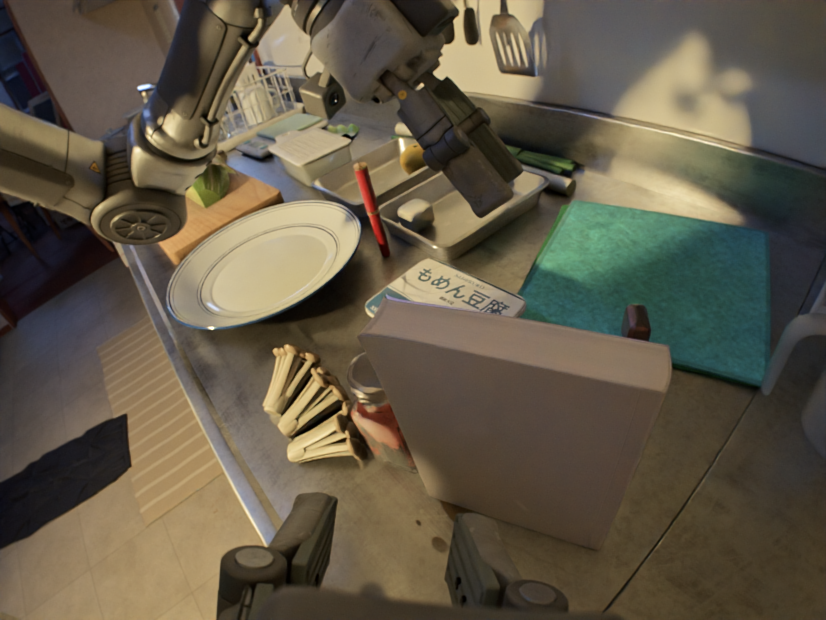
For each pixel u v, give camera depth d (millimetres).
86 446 1534
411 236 536
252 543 1168
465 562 113
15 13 1697
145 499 1322
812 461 274
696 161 497
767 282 403
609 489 207
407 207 591
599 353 164
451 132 236
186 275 592
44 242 3410
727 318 382
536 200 584
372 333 197
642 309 297
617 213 537
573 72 574
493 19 529
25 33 1784
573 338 172
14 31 4203
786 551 237
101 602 1077
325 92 289
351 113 1071
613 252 483
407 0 219
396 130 887
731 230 472
